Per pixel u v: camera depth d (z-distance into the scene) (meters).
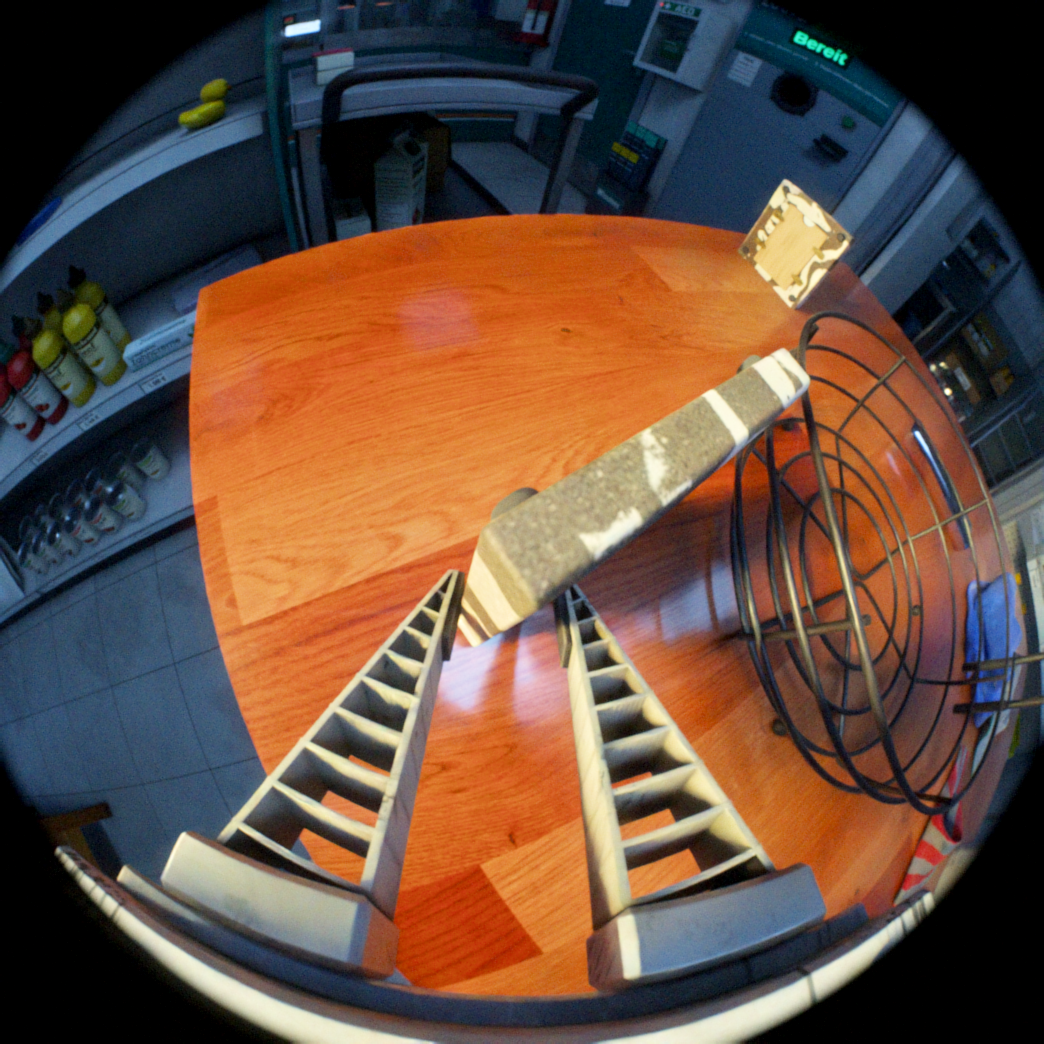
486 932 0.106
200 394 0.170
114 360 0.422
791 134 0.753
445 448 0.184
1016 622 0.188
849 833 0.138
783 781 0.150
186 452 0.827
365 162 0.588
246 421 0.170
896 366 0.179
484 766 0.137
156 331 0.453
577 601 0.109
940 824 0.121
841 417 0.267
